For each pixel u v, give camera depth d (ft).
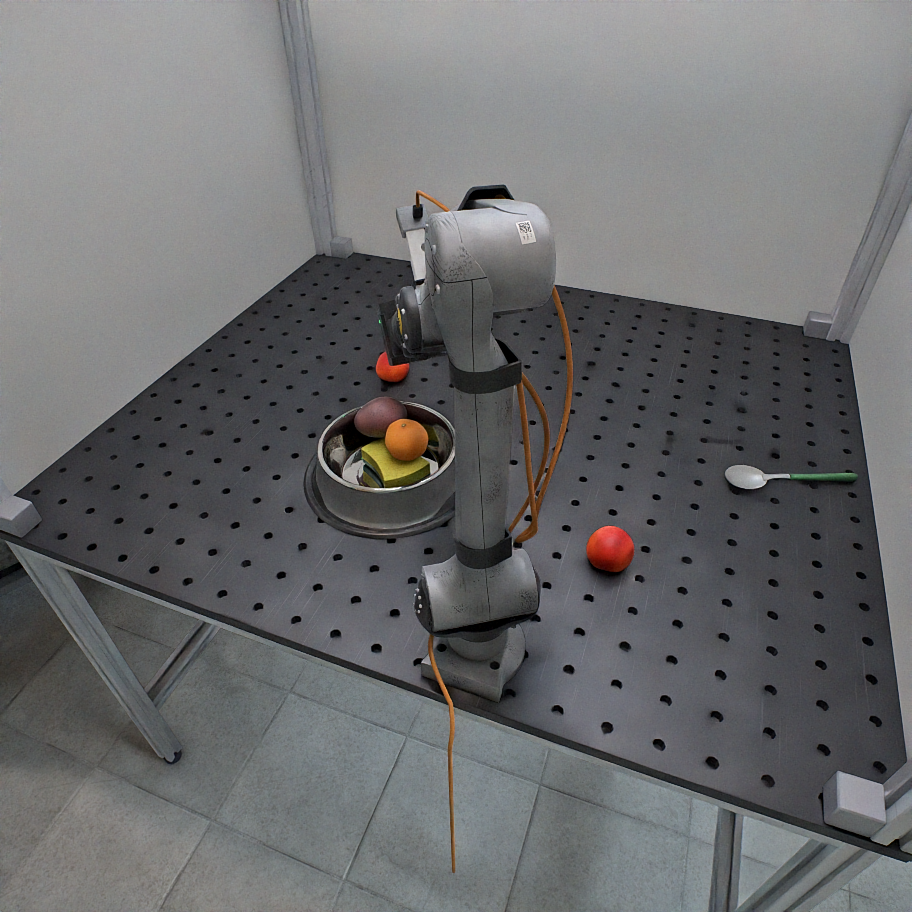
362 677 2.435
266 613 2.471
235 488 2.994
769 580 2.574
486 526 1.817
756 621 2.420
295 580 2.590
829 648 2.327
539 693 2.214
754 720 2.128
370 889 3.881
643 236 4.082
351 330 4.064
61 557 2.706
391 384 3.614
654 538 2.740
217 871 3.955
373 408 2.968
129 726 4.668
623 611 2.463
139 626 5.320
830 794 1.885
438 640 2.287
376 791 4.322
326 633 2.403
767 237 3.815
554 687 2.230
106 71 2.899
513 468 3.080
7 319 2.744
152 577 2.605
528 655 2.328
